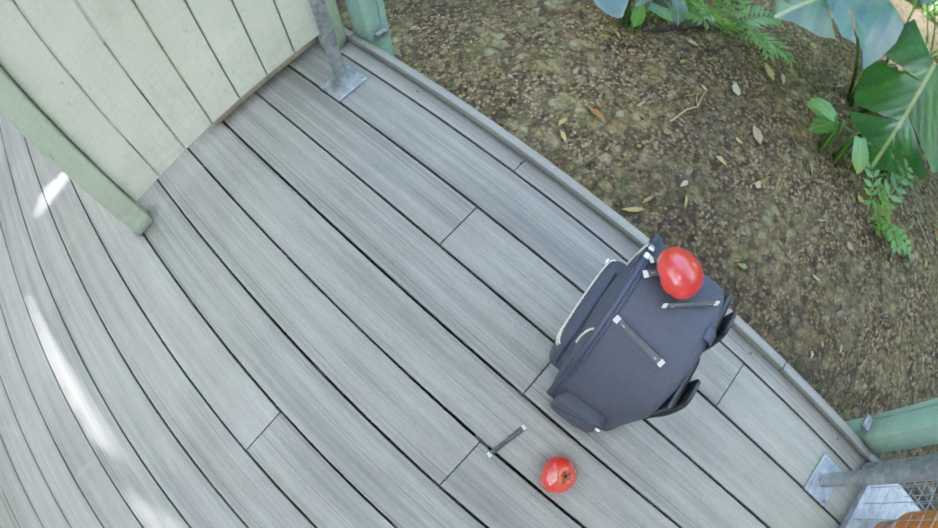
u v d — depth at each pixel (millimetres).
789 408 1197
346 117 1487
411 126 1469
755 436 1179
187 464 1177
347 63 1559
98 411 1216
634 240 1333
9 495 1106
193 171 1450
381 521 1142
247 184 1426
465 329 1283
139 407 1223
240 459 1185
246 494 1158
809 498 1115
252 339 1282
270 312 1304
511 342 1271
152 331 1291
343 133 1468
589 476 1168
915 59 1148
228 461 1183
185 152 1476
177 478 1165
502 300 1305
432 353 1266
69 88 856
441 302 1305
